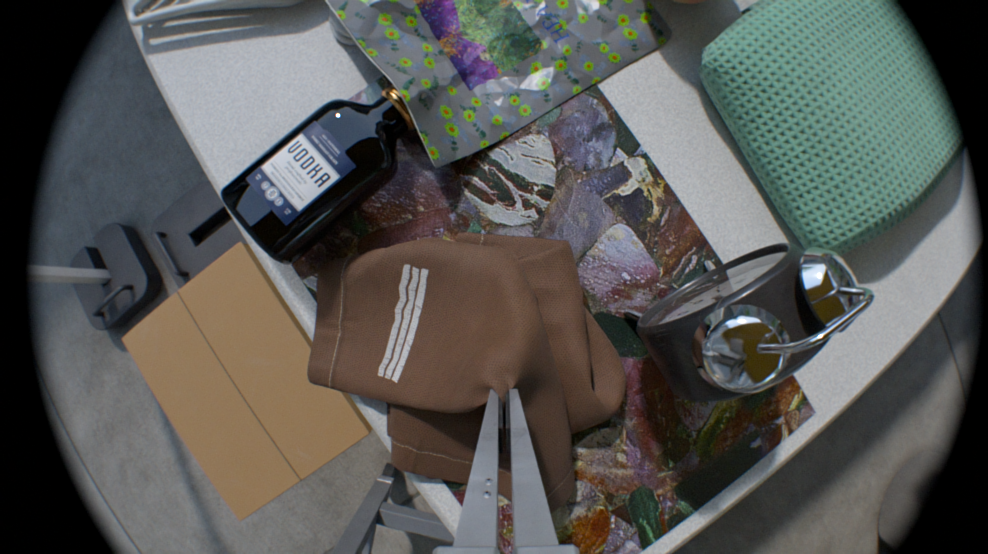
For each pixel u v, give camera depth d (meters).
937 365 1.068
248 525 0.995
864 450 1.052
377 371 0.274
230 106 0.291
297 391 0.717
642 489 0.291
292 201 0.242
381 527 1.007
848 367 0.300
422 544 1.009
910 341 0.304
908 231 0.305
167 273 1.007
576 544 0.288
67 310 0.993
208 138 0.289
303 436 0.715
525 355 0.225
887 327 0.302
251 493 0.709
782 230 0.301
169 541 0.985
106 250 0.942
